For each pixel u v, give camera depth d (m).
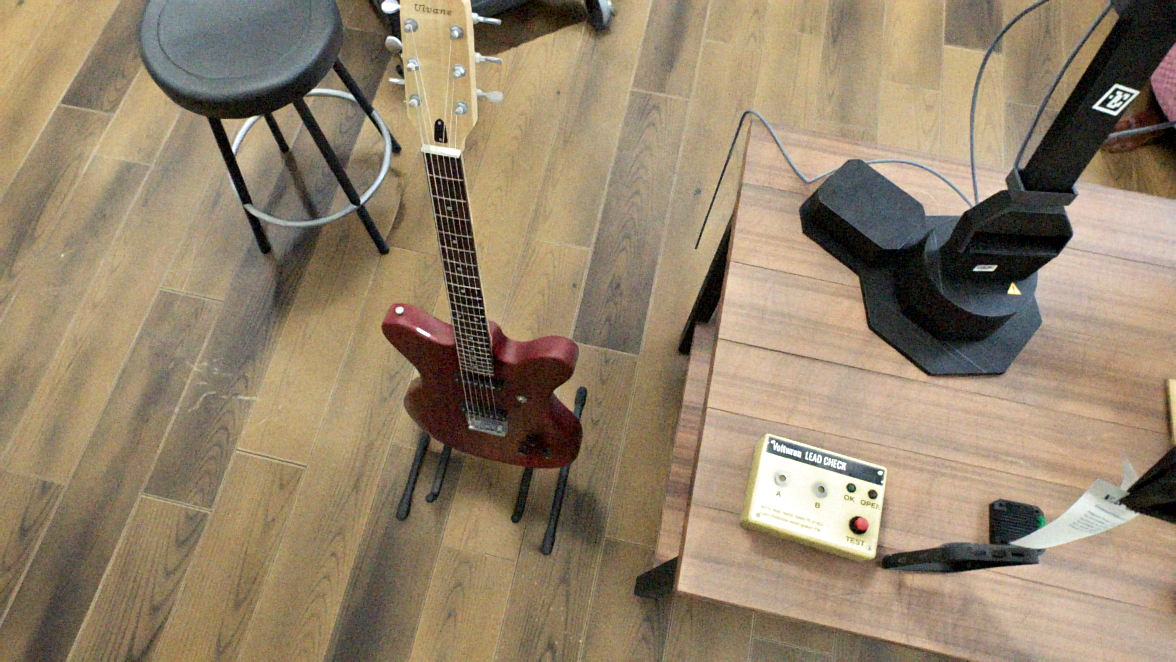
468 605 1.462
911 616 0.753
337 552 1.497
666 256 1.750
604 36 1.996
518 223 1.780
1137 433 0.825
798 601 0.757
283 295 1.707
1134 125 1.855
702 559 0.772
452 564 1.490
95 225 1.773
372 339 1.668
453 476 1.556
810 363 0.853
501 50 1.976
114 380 1.629
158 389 1.622
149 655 1.424
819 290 0.887
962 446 0.818
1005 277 0.800
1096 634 0.748
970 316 0.796
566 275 1.730
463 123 0.781
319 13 1.251
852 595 0.760
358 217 1.784
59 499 1.532
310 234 1.766
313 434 1.587
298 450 1.574
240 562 1.488
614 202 1.804
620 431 1.594
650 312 1.697
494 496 1.541
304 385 1.627
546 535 1.492
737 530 0.783
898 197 0.874
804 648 1.437
